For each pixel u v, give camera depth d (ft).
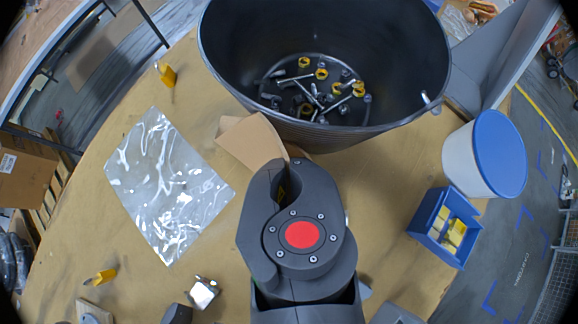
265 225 0.364
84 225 1.182
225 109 1.371
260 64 1.285
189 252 1.156
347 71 1.362
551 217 3.677
